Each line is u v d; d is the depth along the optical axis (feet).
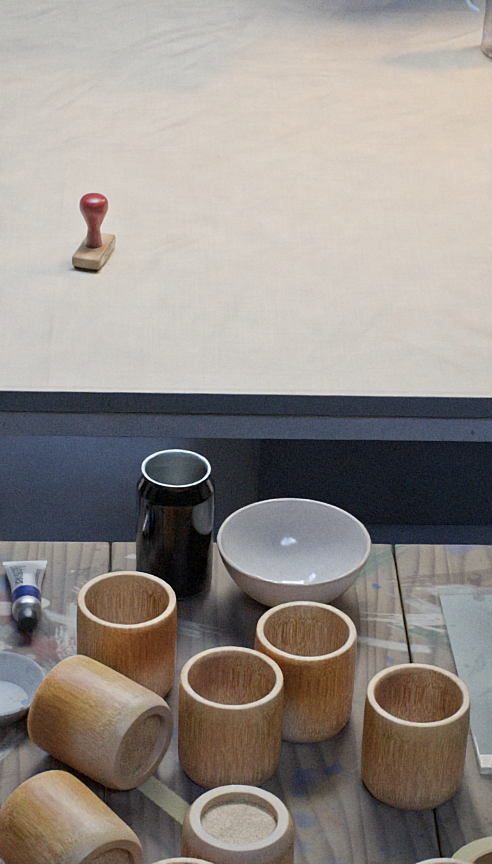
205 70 9.555
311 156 8.906
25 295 7.927
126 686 5.918
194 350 7.652
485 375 7.573
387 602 6.693
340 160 8.884
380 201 8.603
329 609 6.184
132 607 6.345
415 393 7.465
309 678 6.022
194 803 5.522
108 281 8.028
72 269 8.092
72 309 7.856
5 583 6.715
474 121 9.217
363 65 9.647
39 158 8.820
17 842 5.530
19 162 8.786
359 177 8.766
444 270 8.168
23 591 6.549
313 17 10.063
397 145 9.011
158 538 6.534
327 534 6.753
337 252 8.257
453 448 9.904
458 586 6.769
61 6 10.082
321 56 9.712
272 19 10.031
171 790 5.984
